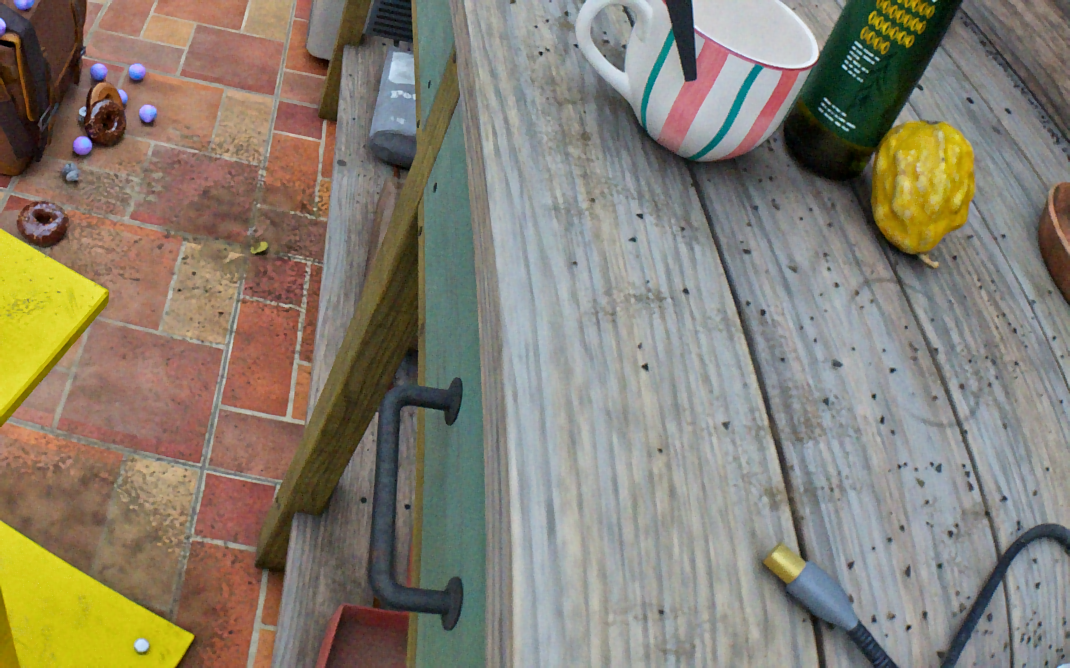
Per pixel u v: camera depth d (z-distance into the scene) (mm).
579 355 298
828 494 242
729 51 358
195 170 1656
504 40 483
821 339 309
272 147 1743
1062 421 255
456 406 385
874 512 232
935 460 249
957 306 328
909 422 268
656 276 337
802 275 343
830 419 272
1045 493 221
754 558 222
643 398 282
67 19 1641
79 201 1542
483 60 462
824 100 397
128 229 1503
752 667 186
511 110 427
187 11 2120
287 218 1578
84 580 947
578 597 214
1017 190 421
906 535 221
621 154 407
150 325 1334
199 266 1454
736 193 391
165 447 1151
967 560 204
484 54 468
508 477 254
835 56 391
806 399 281
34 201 1524
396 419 379
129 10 2088
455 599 297
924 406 275
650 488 248
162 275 1426
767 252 355
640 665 192
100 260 1433
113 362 1264
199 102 1832
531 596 215
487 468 276
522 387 284
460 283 444
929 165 340
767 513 237
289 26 2133
